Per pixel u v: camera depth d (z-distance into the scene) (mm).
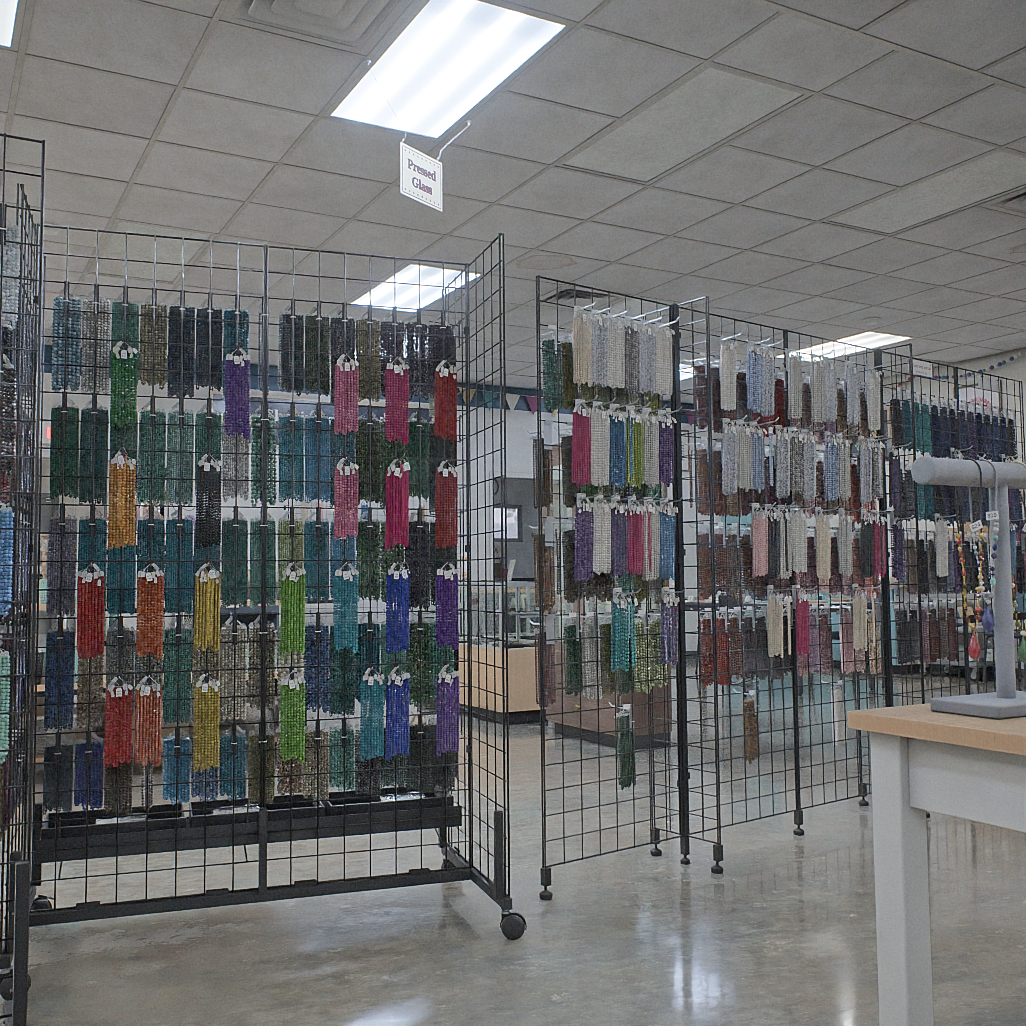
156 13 3878
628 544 3467
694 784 4941
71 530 2863
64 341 2890
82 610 2805
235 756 2962
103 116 4735
